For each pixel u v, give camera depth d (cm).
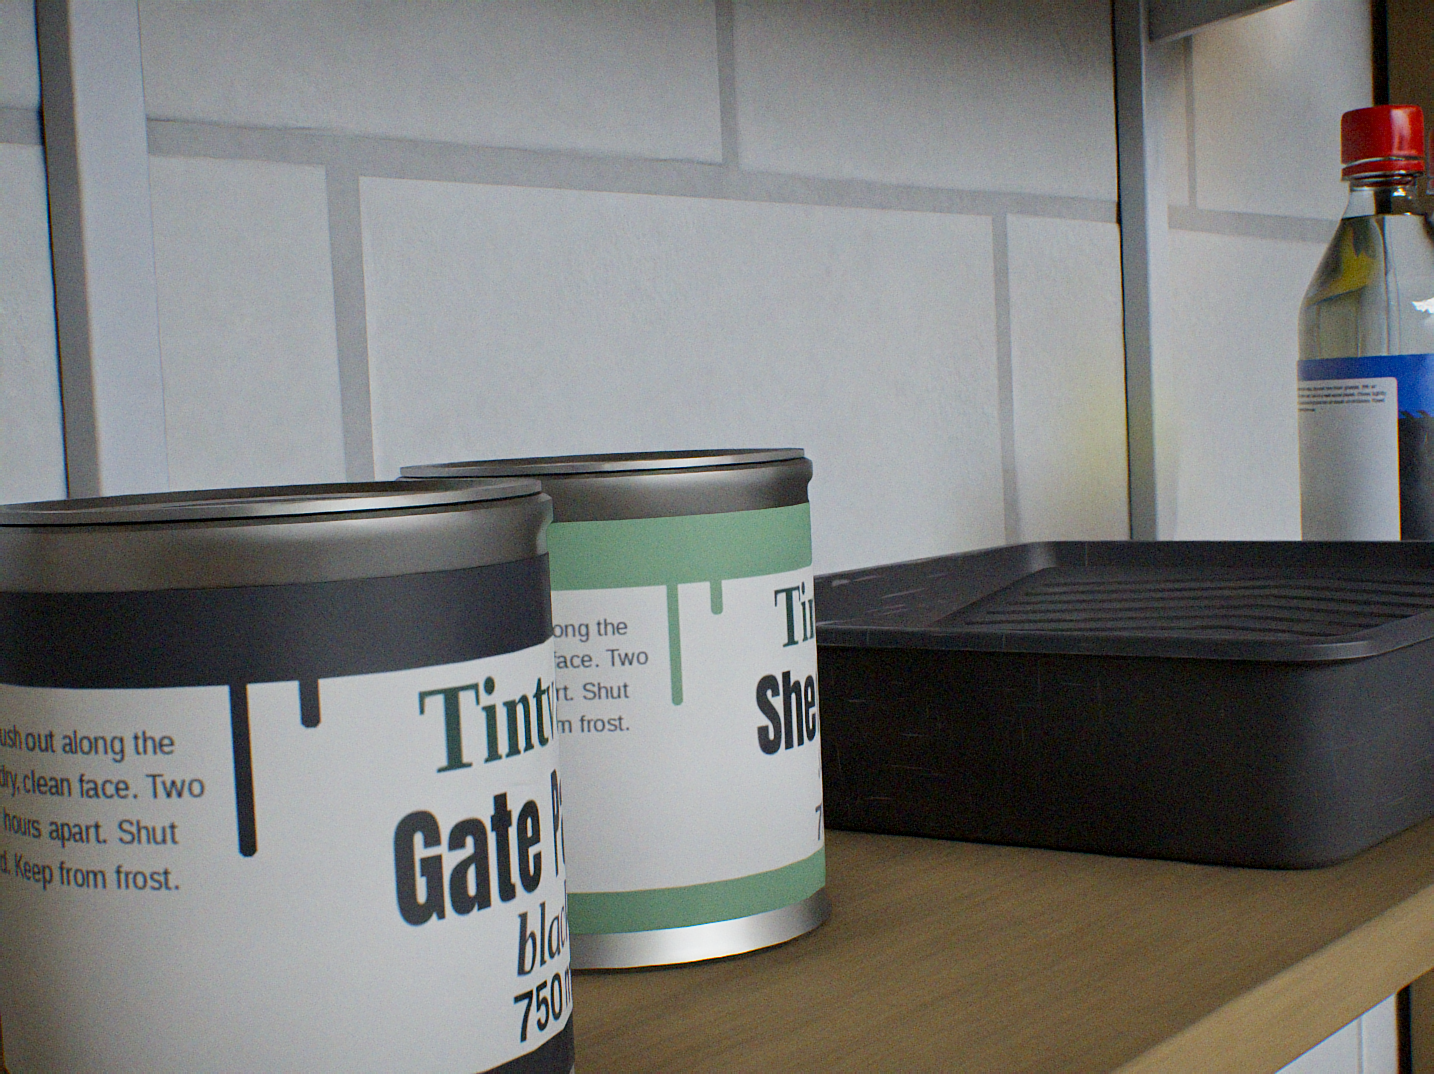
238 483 72.9
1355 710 60.6
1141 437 123.1
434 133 80.0
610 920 53.5
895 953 54.4
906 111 105.3
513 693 40.1
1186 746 62.0
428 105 79.7
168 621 37.1
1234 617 86.2
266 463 73.8
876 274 103.5
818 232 99.6
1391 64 151.7
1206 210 132.2
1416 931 57.7
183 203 71.0
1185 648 60.7
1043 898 59.5
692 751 53.6
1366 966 54.9
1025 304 114.4
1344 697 60.2
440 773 38.7
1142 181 121.7
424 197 79.7
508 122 83.1
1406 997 159.5
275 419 74.1
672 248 91.2
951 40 108.6
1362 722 61.1
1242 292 136.0
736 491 53.9
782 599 55.3
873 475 103.3
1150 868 62.5
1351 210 150.3
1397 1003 158.1
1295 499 142.9
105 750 37.5
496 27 82.6
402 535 37.9
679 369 91.6
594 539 52.8
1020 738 65.1
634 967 53.5
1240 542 95.1
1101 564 98.9
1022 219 114.2
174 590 37.1
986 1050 46.1
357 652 37.7
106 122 66.4
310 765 37.5
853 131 101.7
